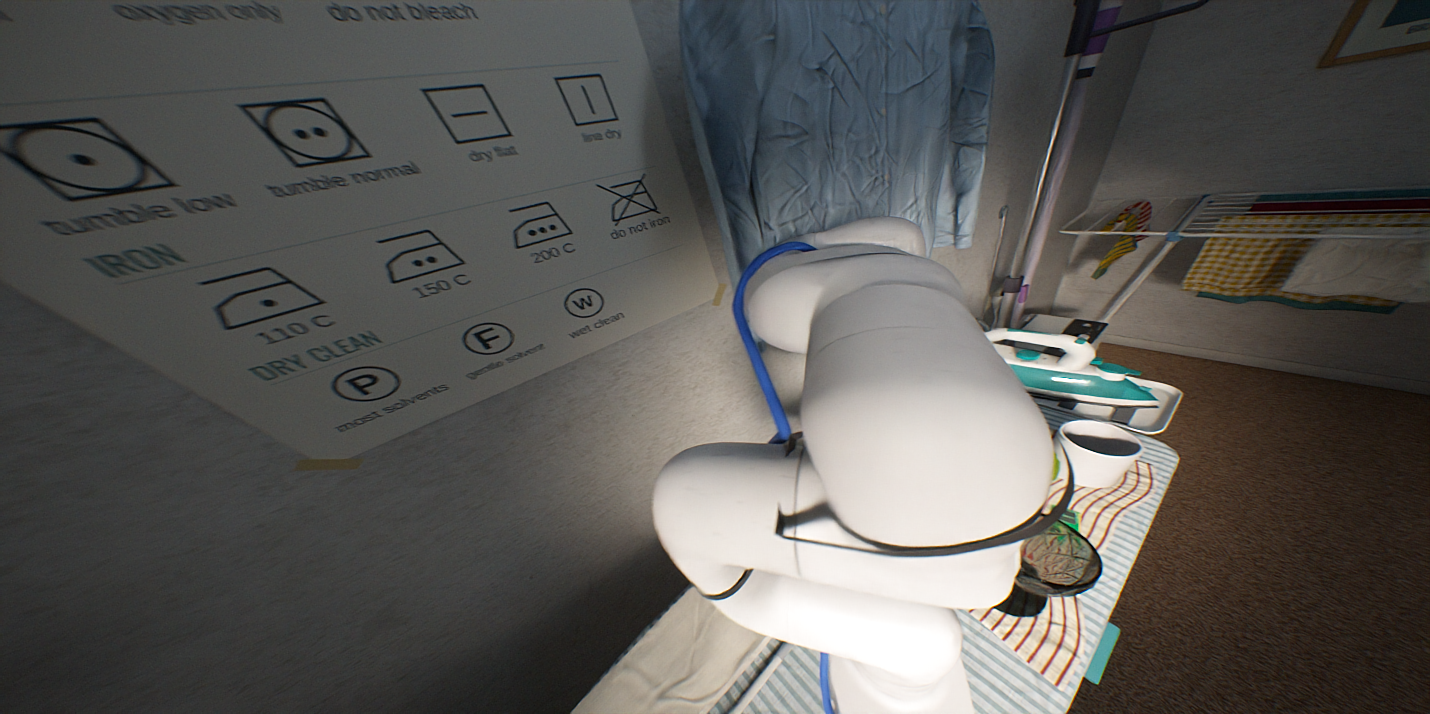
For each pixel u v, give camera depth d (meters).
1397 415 1.268
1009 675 0.387
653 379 0.546
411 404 0.371
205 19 0.226
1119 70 1.208
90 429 0.261
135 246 0.242
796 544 0.168
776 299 0.225
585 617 0.663
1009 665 0.394
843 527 0.150
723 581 0.236
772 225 0.445
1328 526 1.034
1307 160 1.200
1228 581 0.974
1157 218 1.514
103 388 0.257
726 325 0.592
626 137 0.394
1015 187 1.070
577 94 0.354
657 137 0.413
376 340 0.335
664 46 0.384
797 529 0.164
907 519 0.116
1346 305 1.234
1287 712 0.770
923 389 0.111
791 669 0.428
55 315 0.236
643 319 0.493
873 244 0.271
